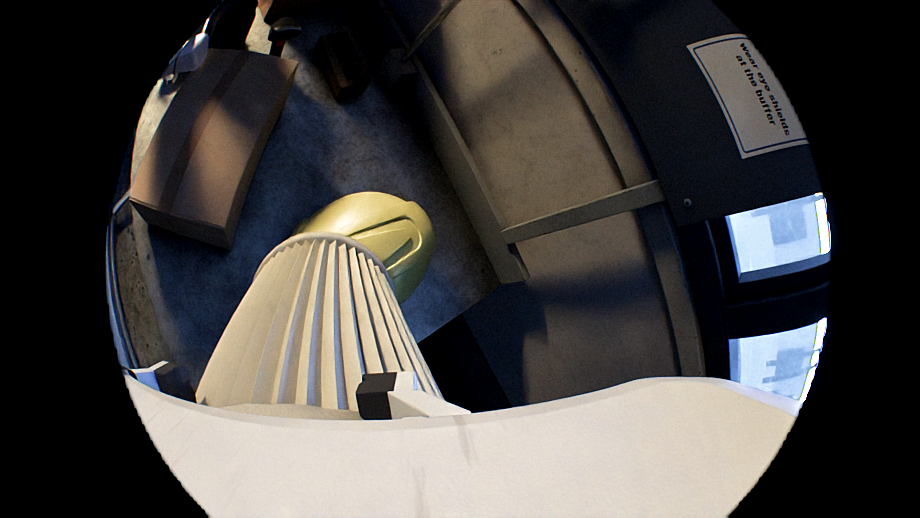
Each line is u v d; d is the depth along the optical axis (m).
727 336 0.453
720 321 0.457
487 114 0.660
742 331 0.427
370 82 0.671
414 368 0.169
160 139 0.290
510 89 0.589
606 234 0.593
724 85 0.251
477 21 0.546
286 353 0.116
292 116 0.568
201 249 0.451
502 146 0.675
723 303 0.443
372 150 0.659
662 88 0.325
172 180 0.314
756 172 0.273
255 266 0.509
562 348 0.821
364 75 0.610
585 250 0.645
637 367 0.663
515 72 0.560
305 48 0.585
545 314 0.812
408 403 0.069
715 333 0.472
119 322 0.292
